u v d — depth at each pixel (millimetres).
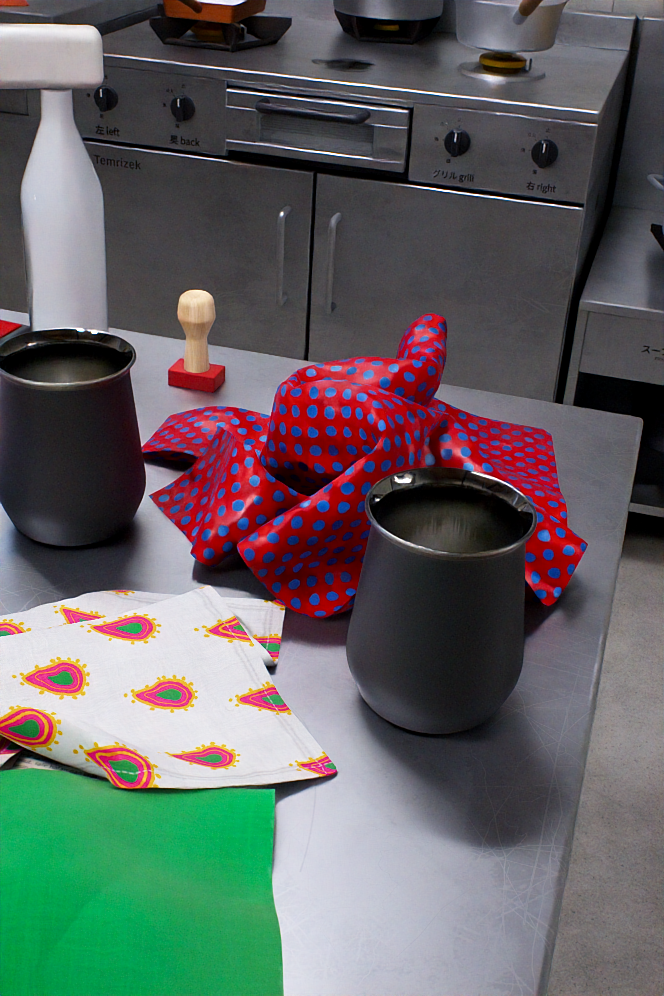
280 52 2169
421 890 472
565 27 2372
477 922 460
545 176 1968
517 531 534
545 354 2108
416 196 2043
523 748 545
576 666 598
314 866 479
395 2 2236
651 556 2306
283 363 891
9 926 421
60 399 616
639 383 2373
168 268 2235
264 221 2140
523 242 2028
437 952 447
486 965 443
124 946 422
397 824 501
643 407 2363
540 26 2014
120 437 642
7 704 499
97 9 2225
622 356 2071
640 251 2274
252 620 615
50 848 445
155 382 852
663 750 1836
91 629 577
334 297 2169
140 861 458
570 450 796
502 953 448
